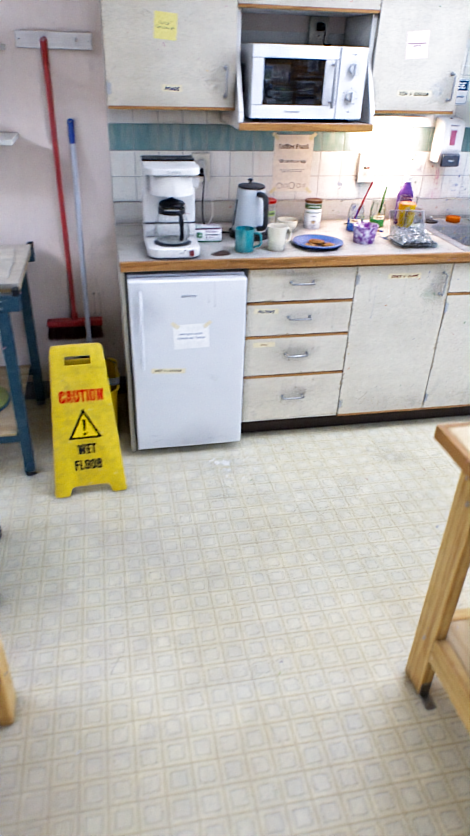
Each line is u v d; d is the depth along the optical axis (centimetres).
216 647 193.5
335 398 291.8
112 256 295.0
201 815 150.9
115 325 313.6
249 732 169.7
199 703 176.8
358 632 200.1
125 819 149.7
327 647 194.7
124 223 285.9
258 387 280.3
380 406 299.4
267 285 255.0
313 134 282.4
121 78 228.5
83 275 285.7
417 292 270.2
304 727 171.4
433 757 165.1
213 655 190.9
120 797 154.0
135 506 251.8
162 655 190.4
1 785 155.7
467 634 169.8
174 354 257.9
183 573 220.4
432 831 149.3
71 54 249.1
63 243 287.5
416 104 253.4
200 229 260.8
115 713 173.4
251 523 244.8
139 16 219.5
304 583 217.9
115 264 297.3
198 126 271.5
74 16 242.7
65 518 244.1
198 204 287.7
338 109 243.1
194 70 231.6
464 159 302.2
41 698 176.7
